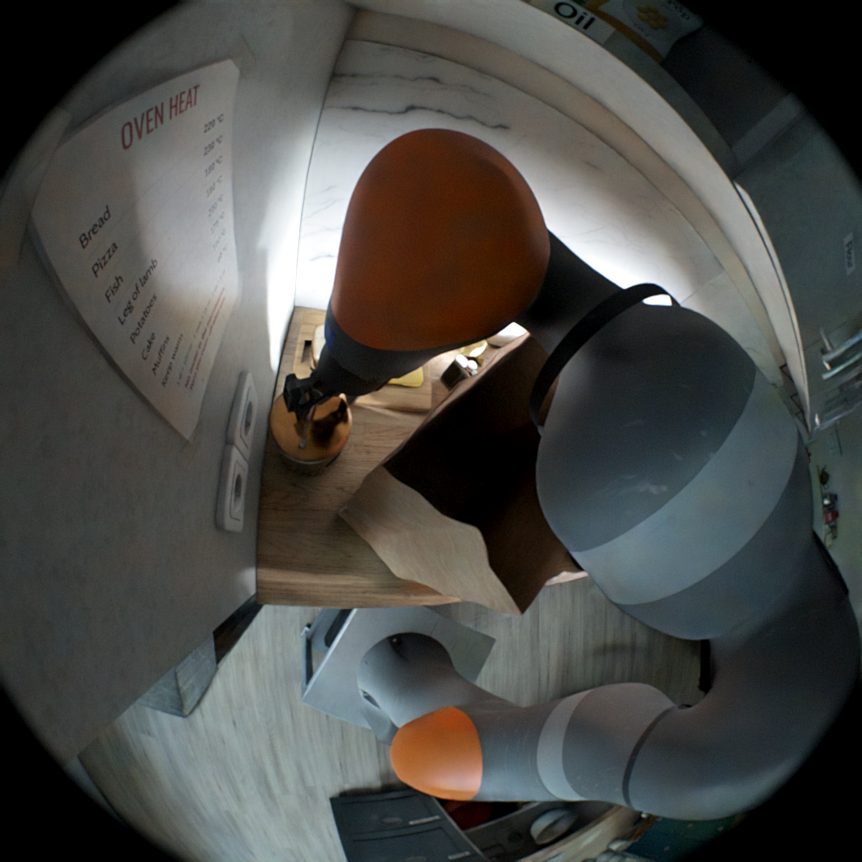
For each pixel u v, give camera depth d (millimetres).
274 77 92
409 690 439
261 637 1027
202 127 66
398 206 117
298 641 1083
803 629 51
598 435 99
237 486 307
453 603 1394
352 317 190
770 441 61
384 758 955
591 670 1509
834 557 910
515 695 1303
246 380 292
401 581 512
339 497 524
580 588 1685
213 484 234
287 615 1110
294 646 1067
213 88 51
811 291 106
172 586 135
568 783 121
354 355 229
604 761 109
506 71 191
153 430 122
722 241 363
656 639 1798
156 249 84
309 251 479
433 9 68
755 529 59
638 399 88
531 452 472
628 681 1571
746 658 80
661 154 228
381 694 476
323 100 220
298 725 907
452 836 452
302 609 1145
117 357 79
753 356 700
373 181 121
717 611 66
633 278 522
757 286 350
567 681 1429
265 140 146
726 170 77
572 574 644
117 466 88
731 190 93
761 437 62
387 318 169
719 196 140
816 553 72
